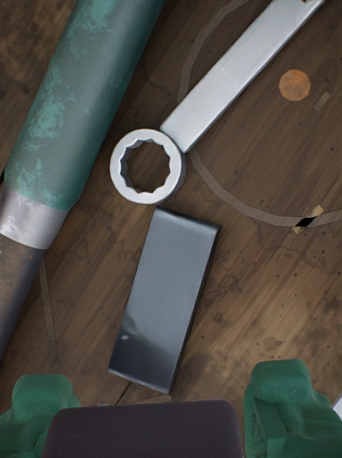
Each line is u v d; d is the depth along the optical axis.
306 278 0.409
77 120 0.405
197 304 0.419
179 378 0.425
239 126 0.416
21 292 0.425
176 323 0.418
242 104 0.416
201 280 0.414
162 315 0.419
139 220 0.429
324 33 0.406
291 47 0.410
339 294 0.405
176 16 0.423
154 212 0.420
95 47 0.400
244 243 0.416
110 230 0.433
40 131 0.407
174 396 0.425
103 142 0.433
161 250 0.419
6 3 0.447
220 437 0.161
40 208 0.413
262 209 0.414
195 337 0.422
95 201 0.435
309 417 0.260
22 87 0.444
